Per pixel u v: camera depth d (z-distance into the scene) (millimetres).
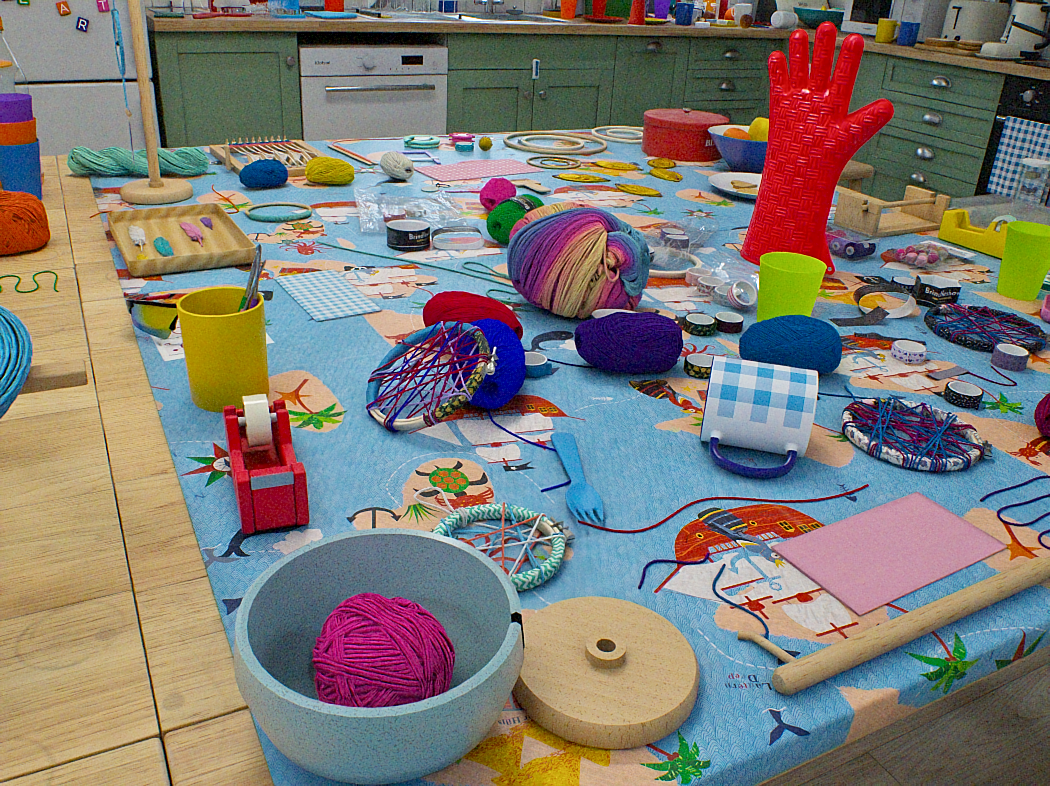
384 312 1101
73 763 483
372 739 419
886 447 828
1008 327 1135
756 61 4224
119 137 3013
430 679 483
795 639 603
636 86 3989
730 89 4233
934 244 1444
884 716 570
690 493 763
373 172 1772
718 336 1087
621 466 798
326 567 544
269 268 1226
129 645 567
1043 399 886
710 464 809
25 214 1216
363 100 3431
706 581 656
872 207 1514
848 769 1433
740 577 662
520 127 3803
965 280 1346
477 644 541
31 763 481
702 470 799
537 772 494
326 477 756
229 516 697
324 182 1650
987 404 954
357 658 468
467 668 536
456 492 746
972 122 3487
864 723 561
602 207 1616
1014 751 1480
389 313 1099
